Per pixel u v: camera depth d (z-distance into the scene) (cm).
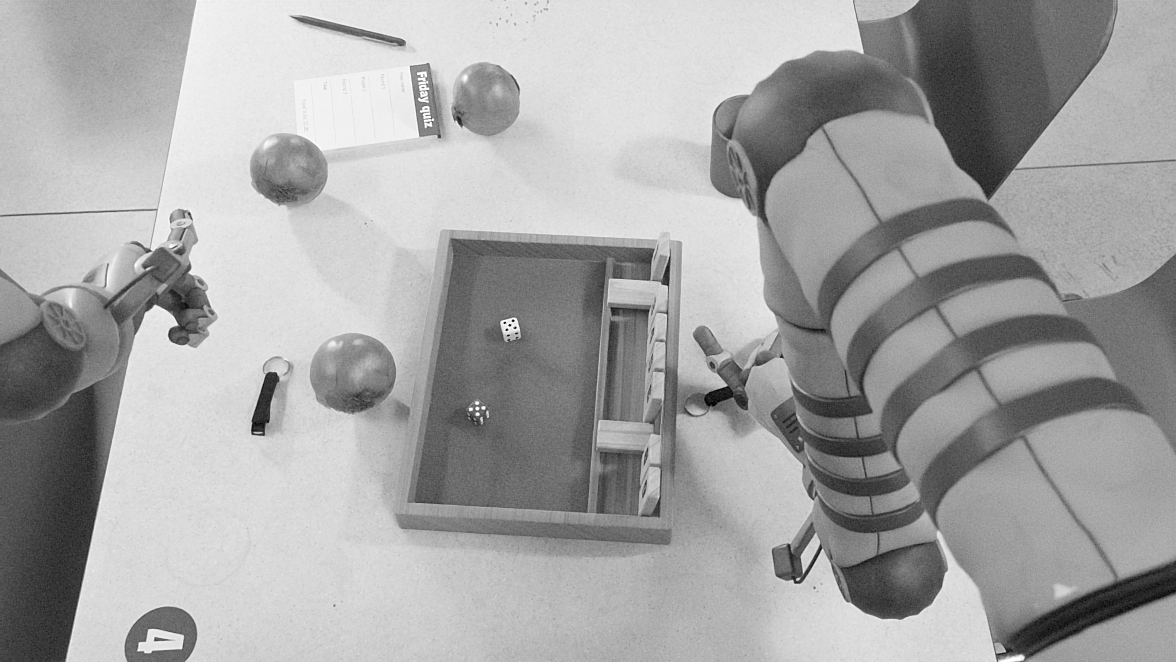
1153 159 217.0
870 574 84.4
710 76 130.0
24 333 66.2
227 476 105.7
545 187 122.3
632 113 127.4
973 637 97.2
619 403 108.0
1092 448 46.5
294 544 102.2
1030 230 209.2
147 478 105.7
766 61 131.0
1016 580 46.0
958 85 157.7
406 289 115.9
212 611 99.3
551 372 109.7
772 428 96.7
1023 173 215.9
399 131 125.7
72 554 132.4
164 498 104.7
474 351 111.0
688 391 109.4
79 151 222.1
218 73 131.2
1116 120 222.0
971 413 48.8
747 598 99.1
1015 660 127.4
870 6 238.8
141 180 218.3
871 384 54.0
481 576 100.4
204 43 133.6
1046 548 45.2
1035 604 45.3
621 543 101.7
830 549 86.4
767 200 61.2
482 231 115.0
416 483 103.9
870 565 84.5
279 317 114.4
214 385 110.6
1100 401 47.7
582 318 112.7
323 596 99.7
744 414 108.1
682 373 110.4
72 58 234.5
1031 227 209.6
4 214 214.6
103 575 101.1
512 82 122.1
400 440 107.2
